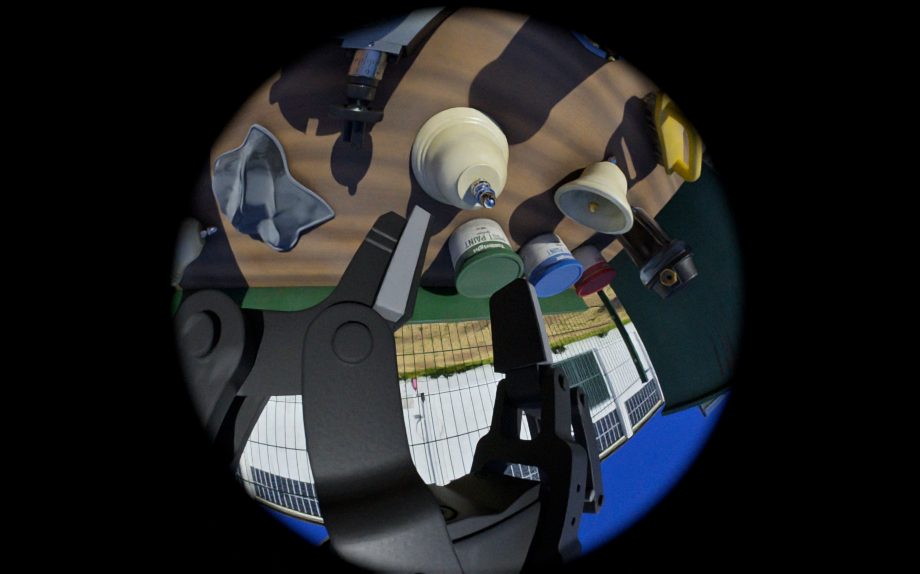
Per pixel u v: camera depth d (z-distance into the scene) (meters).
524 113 0.129
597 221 0.215
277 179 0.111
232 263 0.174
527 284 0.069
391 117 0.118
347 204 0.180
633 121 0.116
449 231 0.250
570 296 0.483
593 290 0.354
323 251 0.225
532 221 0.260
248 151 0.075
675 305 0.392
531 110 0.126
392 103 0.107
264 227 0.146
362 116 0.081
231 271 0.184
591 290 0.351
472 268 0.208
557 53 0.069
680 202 0.327
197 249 0.092
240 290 0.216
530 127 0.142
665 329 0.424
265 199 0.117
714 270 0.245
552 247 0.265
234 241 0.150
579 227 0.286
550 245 0.267
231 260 0.169
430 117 0.125
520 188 0.208
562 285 0.297
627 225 0.160
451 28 0.053
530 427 0.062
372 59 0.052
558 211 0.249
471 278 0.225
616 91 0.089
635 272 0.543
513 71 0.092
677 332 0.378
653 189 0.212
